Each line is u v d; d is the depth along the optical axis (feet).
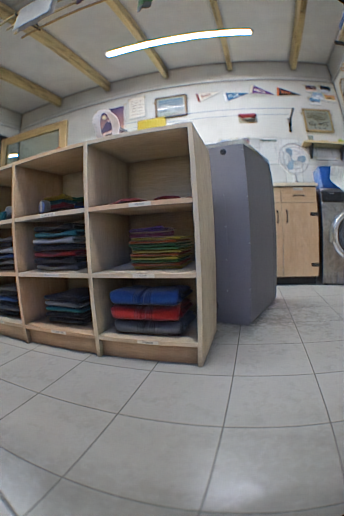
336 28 5.164
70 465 1.609
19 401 2.460
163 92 10.011
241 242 4.657
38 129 10.702
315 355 3.176
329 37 5.841
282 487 1.230
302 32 5.659
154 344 3.494
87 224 3.598
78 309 4.172
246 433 1.946
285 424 1.954
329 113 8.075
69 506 1.169
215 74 9.294
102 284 3.913
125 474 1.558
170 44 7.887
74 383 2.981
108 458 1.737
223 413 2.300
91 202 3.656
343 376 2.486
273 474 1.387
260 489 1.268
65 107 11.415
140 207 3.500
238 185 4.567
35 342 4.256
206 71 9.379
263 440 1.808
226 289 4.899
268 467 1.475
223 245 4.850
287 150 7.537
